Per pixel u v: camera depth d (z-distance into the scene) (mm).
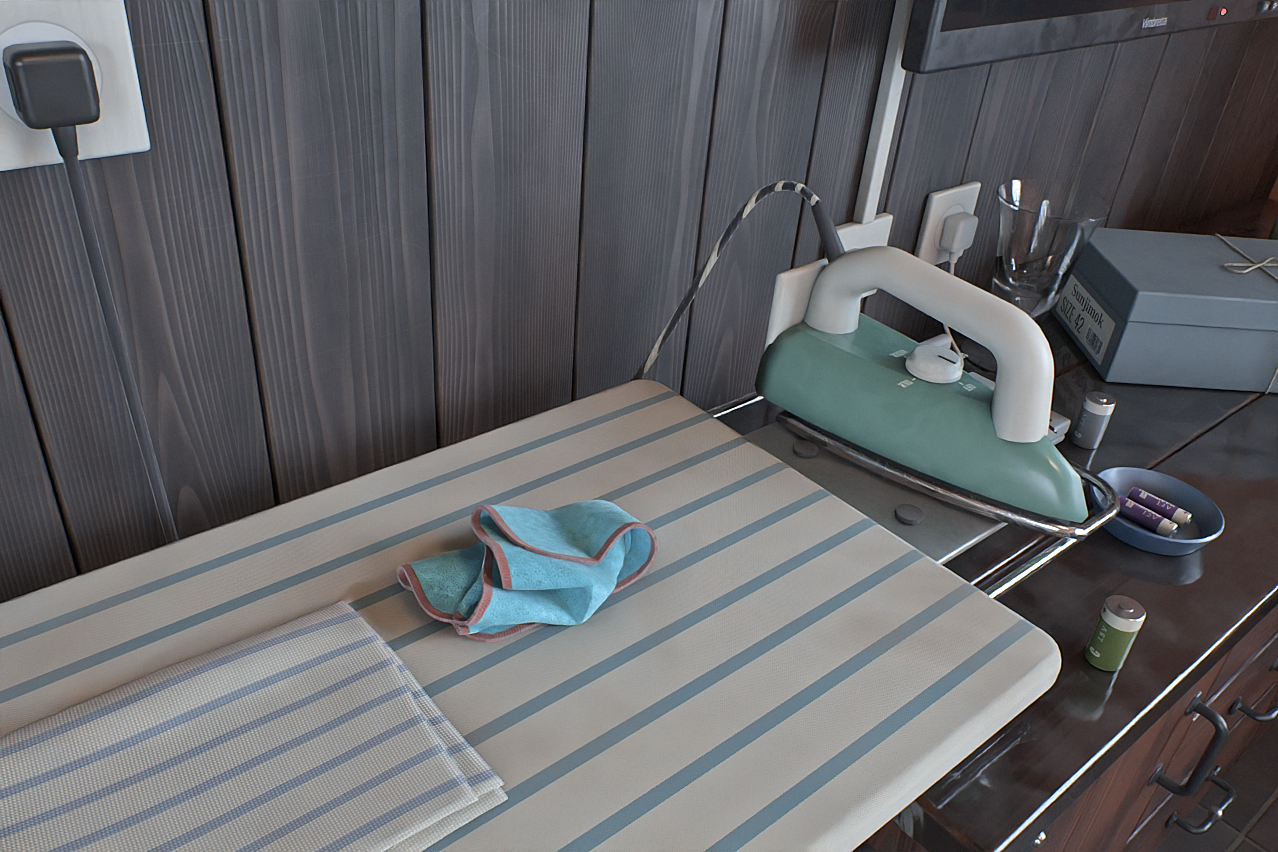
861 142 922
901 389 668
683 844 429
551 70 672
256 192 581
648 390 748
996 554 807
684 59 742
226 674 475
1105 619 689
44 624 510
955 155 1031
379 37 586
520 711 484
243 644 494
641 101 734
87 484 597
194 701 463
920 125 968
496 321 741
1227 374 1058
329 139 595
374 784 436
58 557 606
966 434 647
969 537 641
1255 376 1059
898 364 686
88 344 560
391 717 465
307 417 674
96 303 553
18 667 485
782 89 824
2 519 574
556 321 779
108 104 502
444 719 472
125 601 527
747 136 822
